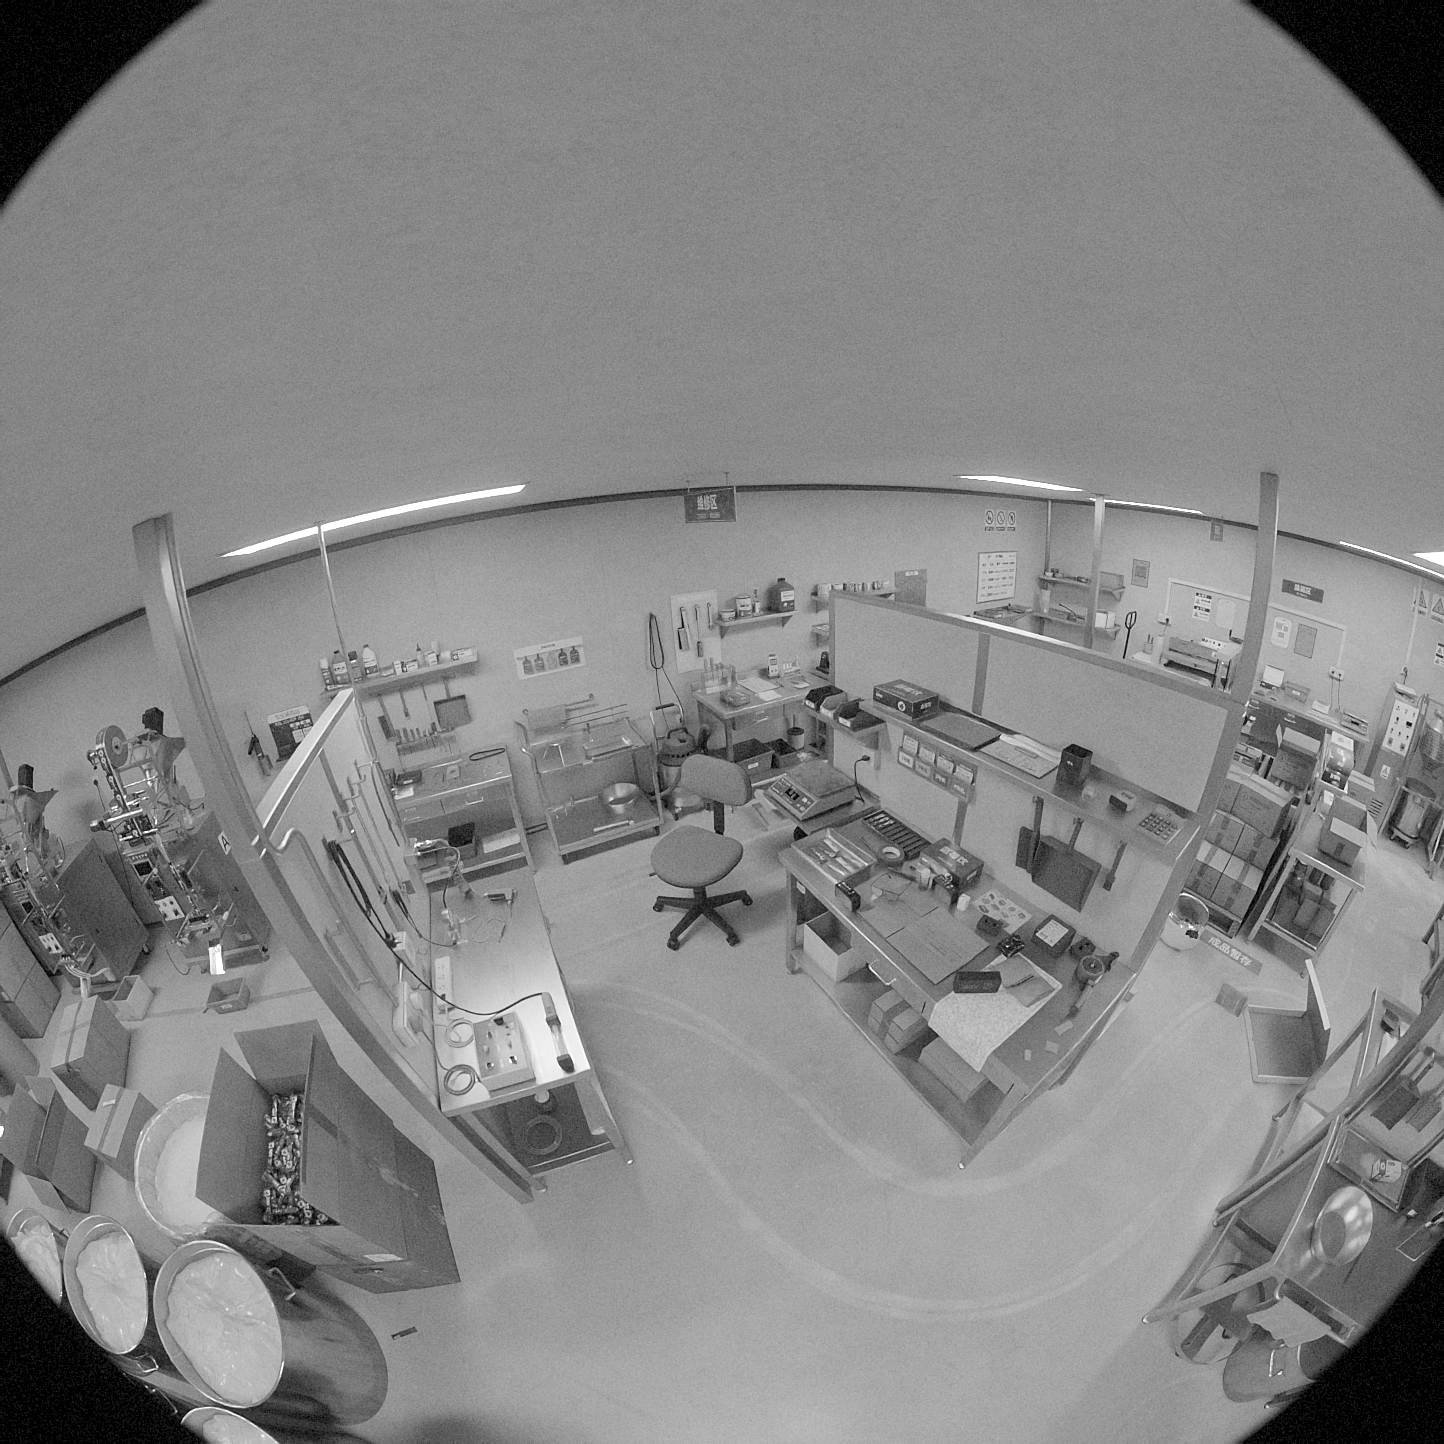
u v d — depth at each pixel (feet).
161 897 6.234
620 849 11.854
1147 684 3.909
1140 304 0.763
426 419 1.814
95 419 0.473
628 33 0.216
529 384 1.670
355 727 4.971
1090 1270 2.728
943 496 15.419
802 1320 3.117
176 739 6.650
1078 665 4.592
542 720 11.602
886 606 7.077
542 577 10.884
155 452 0.865
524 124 0.349
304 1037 3.752
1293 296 0.384
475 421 2.075
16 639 1.909
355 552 8.786
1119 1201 3.415
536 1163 4.616
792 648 14.587
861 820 7.752
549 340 1.249
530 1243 3.977
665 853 8.937
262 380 0.841
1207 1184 2.966
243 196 0.241
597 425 2.738
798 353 1.620
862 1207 4.399
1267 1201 1.908
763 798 12.439
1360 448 0.931
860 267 0.897
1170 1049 5.152
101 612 3.877
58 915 4.296
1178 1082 4.596
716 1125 5.710
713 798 9.162
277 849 2.435
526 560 10.595
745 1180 4.927
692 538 12.186
